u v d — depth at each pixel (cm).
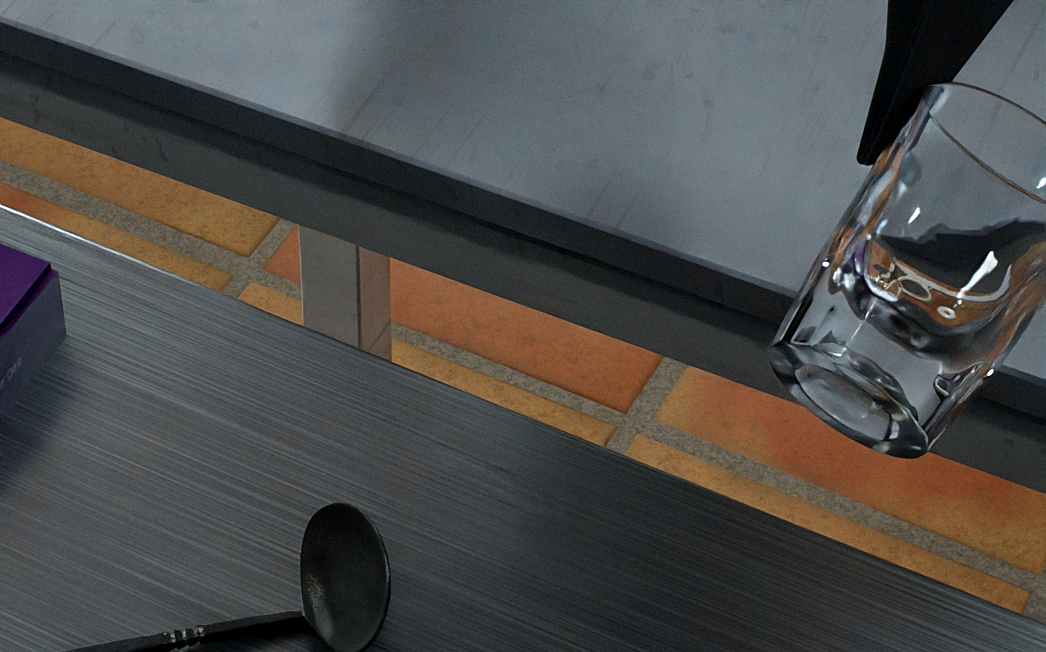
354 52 95.1
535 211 90.8
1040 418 87.4
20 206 218.2
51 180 220.4
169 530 82.4
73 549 81.8
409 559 81.8
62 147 222.6
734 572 81.7
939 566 196.8
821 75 94.7
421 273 214.2
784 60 95.1
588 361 208.7
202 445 84.5
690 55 95.2
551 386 207.3
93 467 83.8
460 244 93.7
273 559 81.7
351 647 78.4
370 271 155.7
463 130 92.7
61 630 79.9
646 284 91.0
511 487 83.6
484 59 94.9
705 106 93.6
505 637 80.1
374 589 79.8
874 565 81.9
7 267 84.9
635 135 92.6
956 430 89.2
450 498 83.3
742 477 201.8
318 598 79.9
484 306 212.1
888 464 202.7
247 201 97.0
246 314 87.9
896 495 200.8
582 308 93.1
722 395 206.7
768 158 92.0
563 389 207.2
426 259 94.9
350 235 95.8
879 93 69.4
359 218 95.0
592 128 92.8
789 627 80.4
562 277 92.5
